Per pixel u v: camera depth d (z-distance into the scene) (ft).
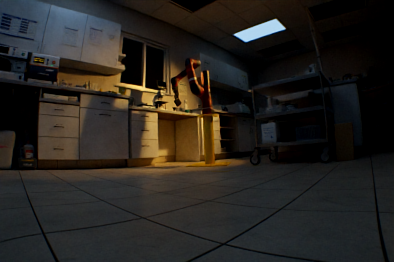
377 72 13.551
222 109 14.530
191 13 12.940
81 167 7.655
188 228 1.742
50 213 1.878
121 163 8.935
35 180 3.982
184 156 12.660
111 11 10.950
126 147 8.830
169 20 13.604
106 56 9.515
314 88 7.873
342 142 5.953
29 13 6.855
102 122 8.186
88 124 7.754
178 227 1.772
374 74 14.093
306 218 1.668
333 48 16.676
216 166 8.360
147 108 9.707
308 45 17.017
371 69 13.775
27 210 1.853
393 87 8.586
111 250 1.240
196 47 15.807
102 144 8.082
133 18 12.020
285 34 15.435
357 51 15.087
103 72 10.227
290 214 1.861
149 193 3.347
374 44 14.001
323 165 5.522
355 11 11.117
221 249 1.290
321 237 1.217
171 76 13.751
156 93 12.723
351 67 15.542
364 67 14.699
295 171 5.011
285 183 3.558
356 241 1.037
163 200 2.851
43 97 6.538
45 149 6.440
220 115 14.639
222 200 2.739
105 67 9.618
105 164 8.406
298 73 19.135
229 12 12.849
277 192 2.919
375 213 1.393
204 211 2.264
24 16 6.715
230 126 15.181
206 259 1.157
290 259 1.019
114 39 9.872
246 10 12.590
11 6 6.377
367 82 14.540
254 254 1.164
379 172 3.049
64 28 8.015
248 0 11.502
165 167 8.737
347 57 15.772
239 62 19.958
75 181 4.372
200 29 14.975
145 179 5.077
